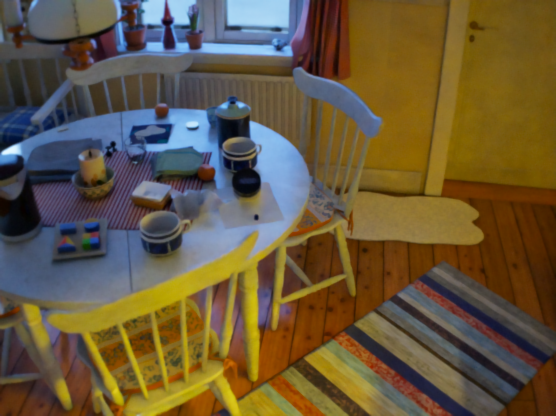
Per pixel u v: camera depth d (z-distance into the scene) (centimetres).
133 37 297.0
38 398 219.8
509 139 329.6
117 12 169.7
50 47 299.8
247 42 306.7
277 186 208.1
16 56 305.1
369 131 220.4
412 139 321.4
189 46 300.4
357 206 328.0
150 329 190.7
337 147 330.8
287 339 249.9
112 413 201.0
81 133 241.5
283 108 314.7
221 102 316.6
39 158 221.3
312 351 243.6
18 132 284.6
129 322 193.2
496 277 280.9
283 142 233.7
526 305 264.4
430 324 255.4
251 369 225.7
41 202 199.7
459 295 270.2
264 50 298.8
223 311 263.2
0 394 219.9
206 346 170.2
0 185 168.9
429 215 321.3
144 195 198.8
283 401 222.6
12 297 163.3
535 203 333.0
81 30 160.8
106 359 179.4
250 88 309.7
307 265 289.0
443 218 318.9
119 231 186.8
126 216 193.1
